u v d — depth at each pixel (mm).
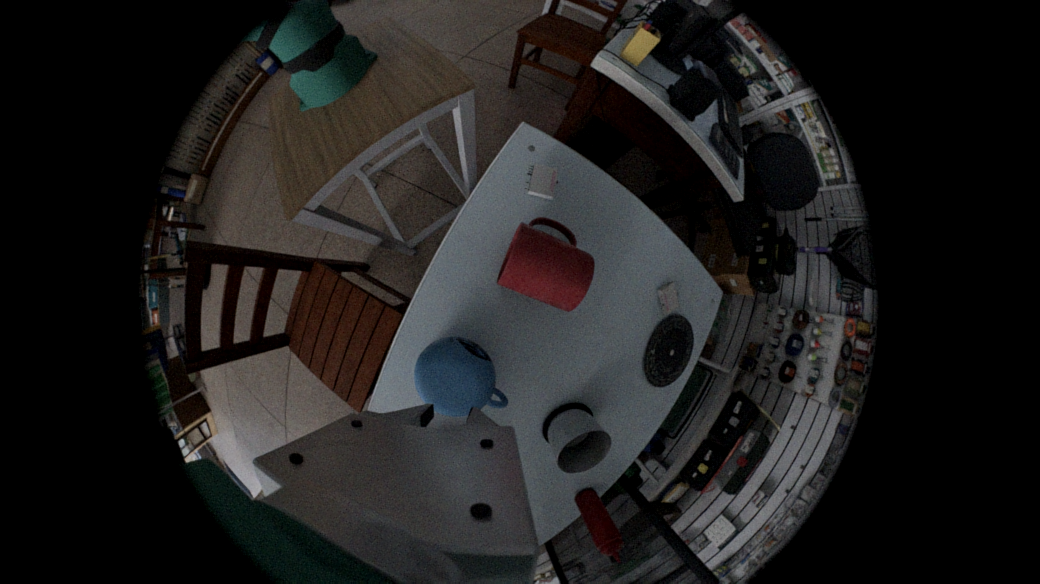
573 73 998
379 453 67
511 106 990
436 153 854
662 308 352
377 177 951
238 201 765
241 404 889
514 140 304
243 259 273
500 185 309
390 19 193
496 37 902
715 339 1212
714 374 1089
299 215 258
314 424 1014
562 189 320
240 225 800
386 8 661
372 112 238
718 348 1148
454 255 312
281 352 949
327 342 579
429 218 1009
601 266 338
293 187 232
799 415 322
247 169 742
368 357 601
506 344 332
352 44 143
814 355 340
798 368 448
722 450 637
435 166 985
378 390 315
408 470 61
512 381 338
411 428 98
